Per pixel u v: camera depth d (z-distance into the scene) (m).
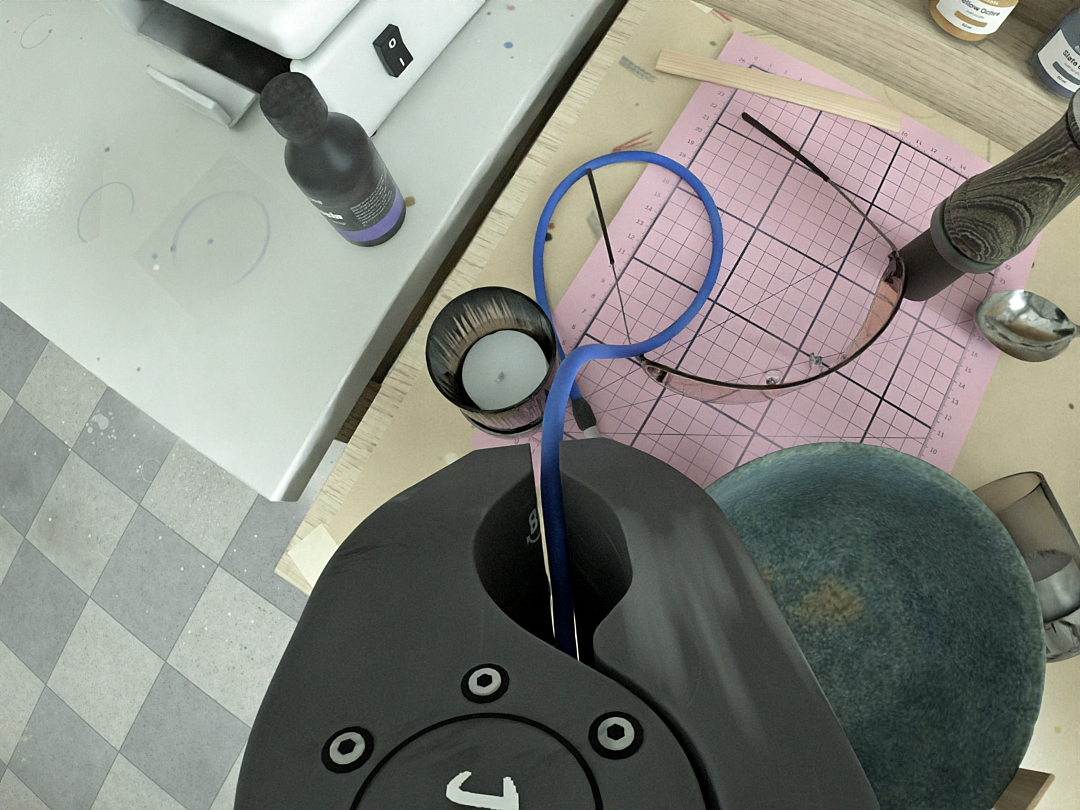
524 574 0.116
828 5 0.293
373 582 0.081
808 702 0.055
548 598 0.128
